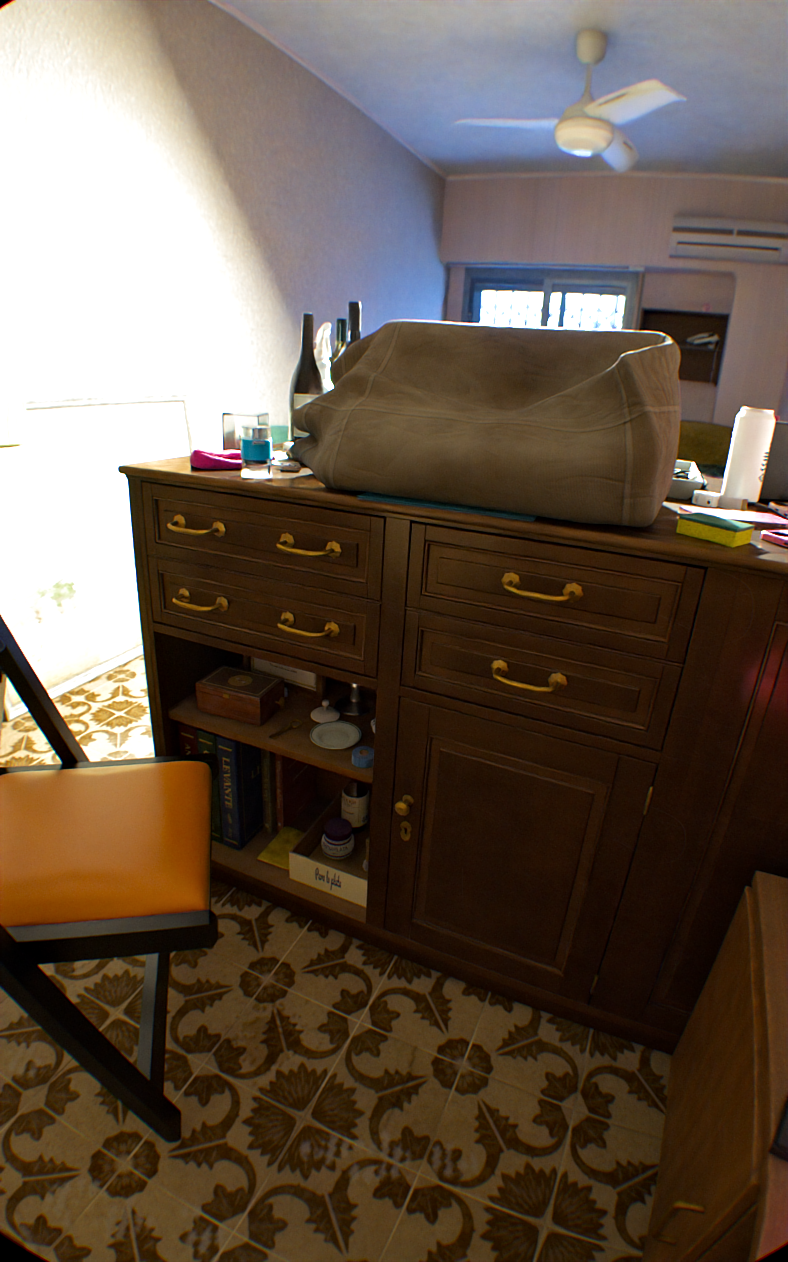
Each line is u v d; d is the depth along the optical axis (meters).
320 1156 0.869
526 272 4.720
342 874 1.232
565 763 0.919
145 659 1.217
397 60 2.708
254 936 1.260
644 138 3.386
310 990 1.151
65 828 0.870
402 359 0.997
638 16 2.092
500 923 1.070
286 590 1.024
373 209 3.660
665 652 0.809
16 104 1.603
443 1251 0.748
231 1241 0.739
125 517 2.338
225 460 1.062
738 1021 0.653
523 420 0.833
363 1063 1.021
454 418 0.862
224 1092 0.951
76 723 1.958
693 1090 0.742
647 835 0.902
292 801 1.448
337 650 1.028
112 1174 0.804
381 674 1.001
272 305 2.995
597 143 2.419
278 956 1.218
